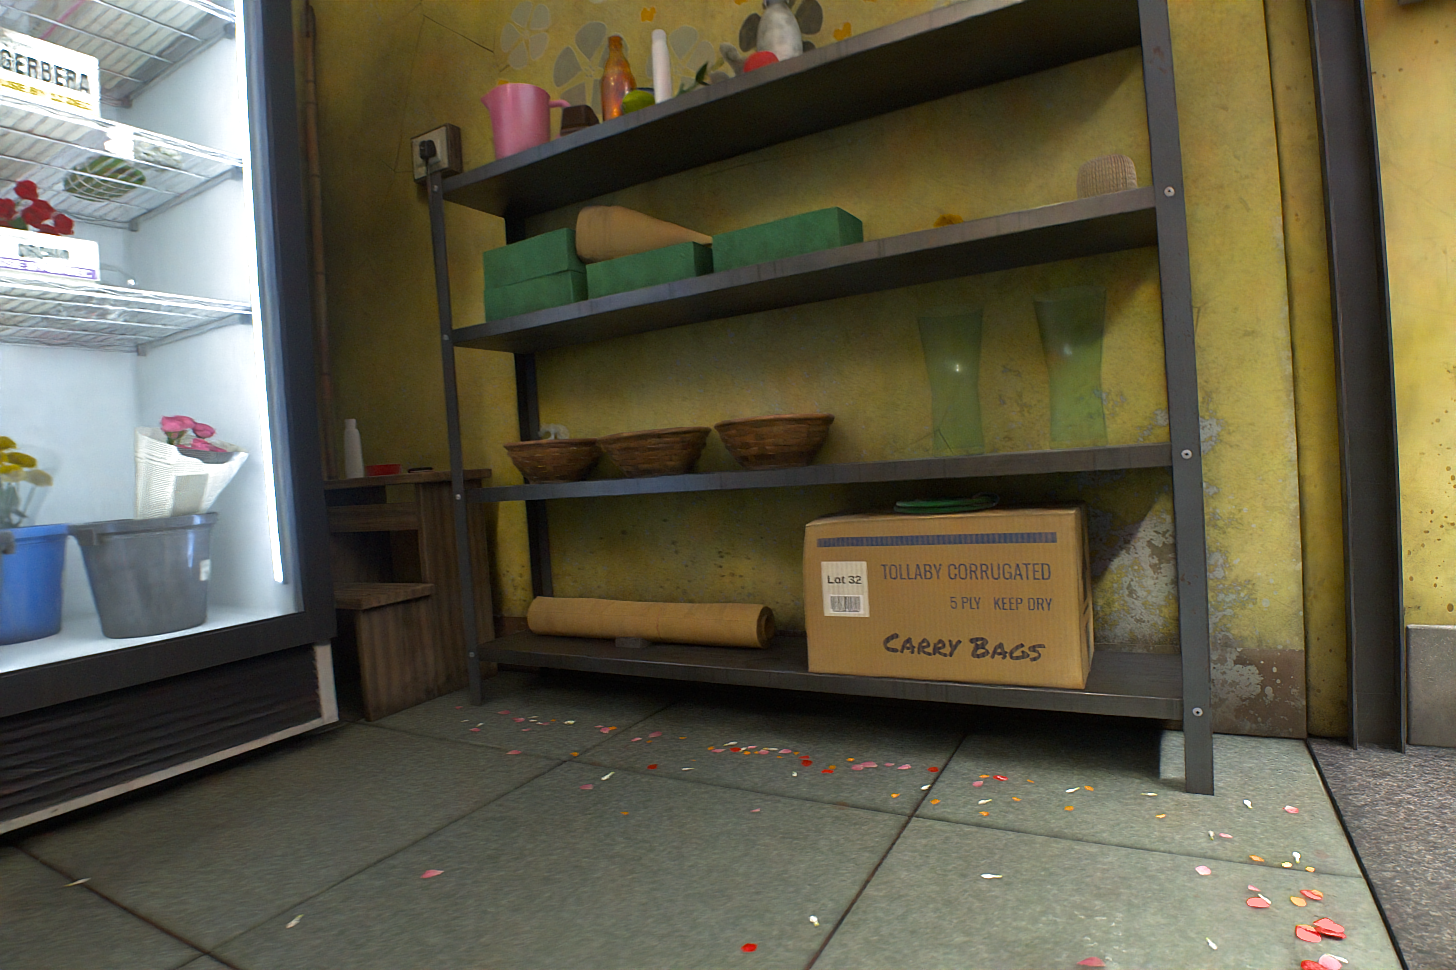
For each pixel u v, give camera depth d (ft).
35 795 3.318
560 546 5.748
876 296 4.463
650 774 3.840
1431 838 2.582
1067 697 3.370
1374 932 2.144
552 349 5.668
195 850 3.239
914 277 4.124
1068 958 2.190
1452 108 3.145
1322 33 3.343
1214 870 2.561
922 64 3.789
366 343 6.700
